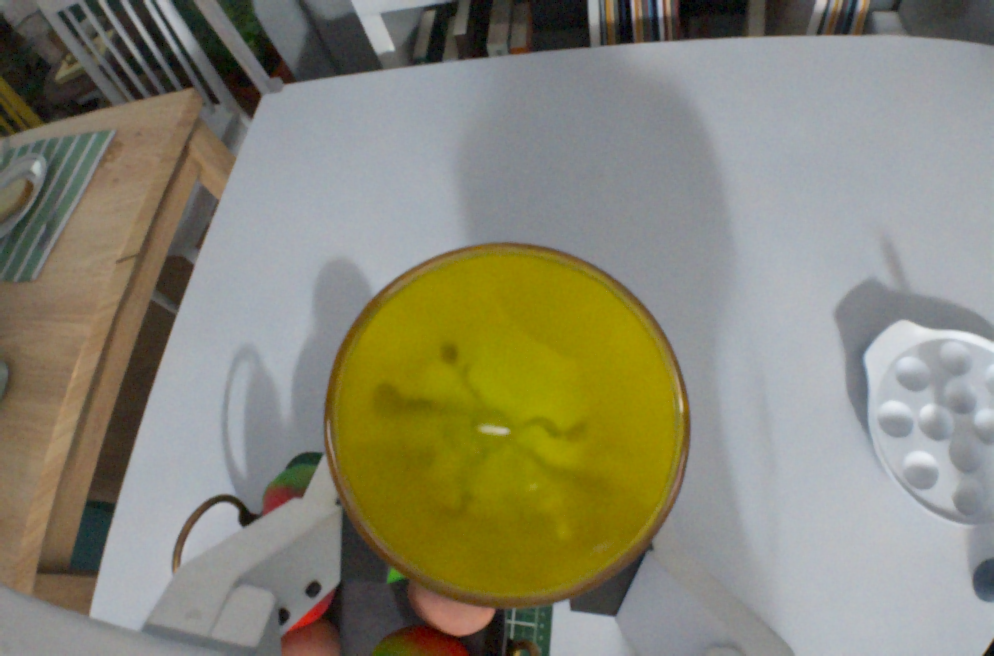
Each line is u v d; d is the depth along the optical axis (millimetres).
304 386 595
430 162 698
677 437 75
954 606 366
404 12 934
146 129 815
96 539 844
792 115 605
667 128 636
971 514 383
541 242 606
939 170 532
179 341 666
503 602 65
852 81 607
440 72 772
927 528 399
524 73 732
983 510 379
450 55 943
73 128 886
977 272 476
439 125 724
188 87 2180
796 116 603
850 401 459
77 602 617
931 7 887
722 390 491
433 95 753
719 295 532
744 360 498
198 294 692
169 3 1027
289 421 580
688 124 632
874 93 593
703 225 569
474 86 742
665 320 533
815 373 478
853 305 495
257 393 605
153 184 754
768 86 631
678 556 79
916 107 572
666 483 73
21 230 789
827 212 542
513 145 678
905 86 587
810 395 470
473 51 950
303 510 75
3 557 534
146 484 587
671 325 530
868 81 602
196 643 53
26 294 717
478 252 83
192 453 590
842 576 402
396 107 760
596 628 431
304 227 699
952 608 366
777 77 634
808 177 565
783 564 418
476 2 979
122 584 539
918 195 526
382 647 391
